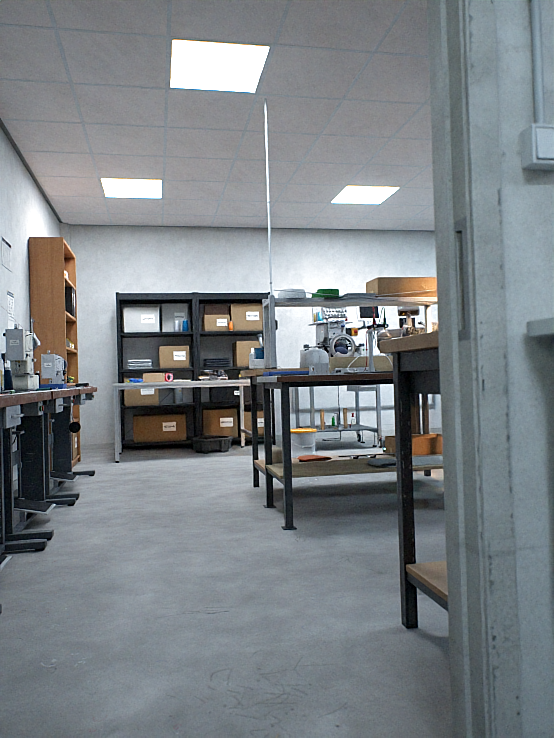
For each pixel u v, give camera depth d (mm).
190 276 7456
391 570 2419
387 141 4909
